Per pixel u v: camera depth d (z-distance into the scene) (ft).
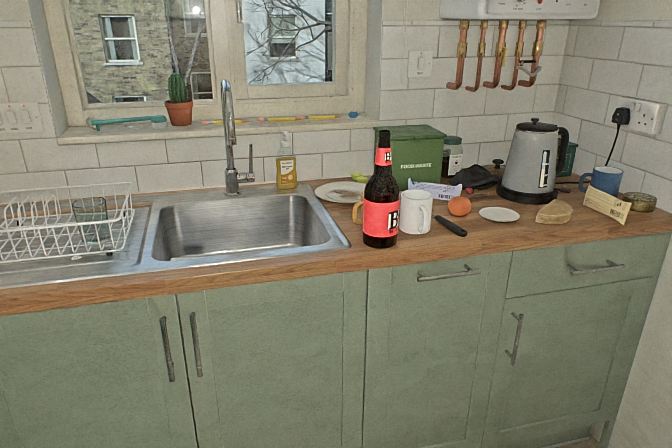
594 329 4.906
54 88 4.801
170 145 5.013
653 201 4.581
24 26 4.313
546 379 5.011
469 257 4.128
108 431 3.910
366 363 4.286
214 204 4.898
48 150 4.742
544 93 5.879
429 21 5.199
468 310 4.385
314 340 4.081
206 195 5.024
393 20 5.097
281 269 3.642
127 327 3.606
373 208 3.751
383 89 5.356
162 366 3.777
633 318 4.952
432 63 5.384
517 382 4.917
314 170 5.513
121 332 3.609
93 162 4.888
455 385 4.709
